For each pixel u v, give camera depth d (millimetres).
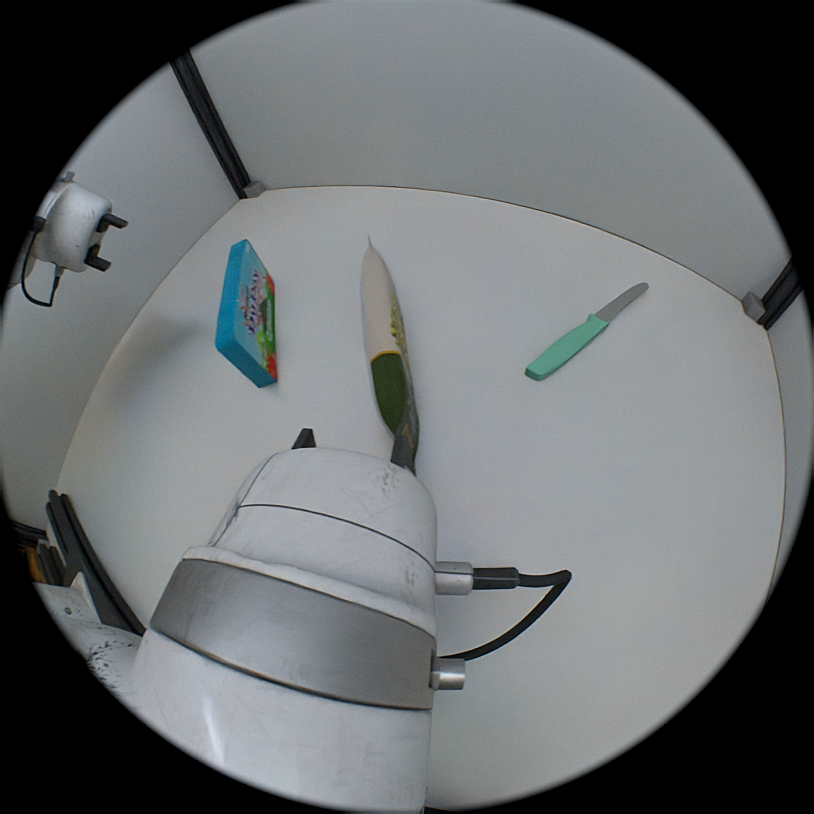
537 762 108
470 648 171
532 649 163
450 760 124
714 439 194
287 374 285
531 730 128
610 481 203
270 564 52
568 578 81
